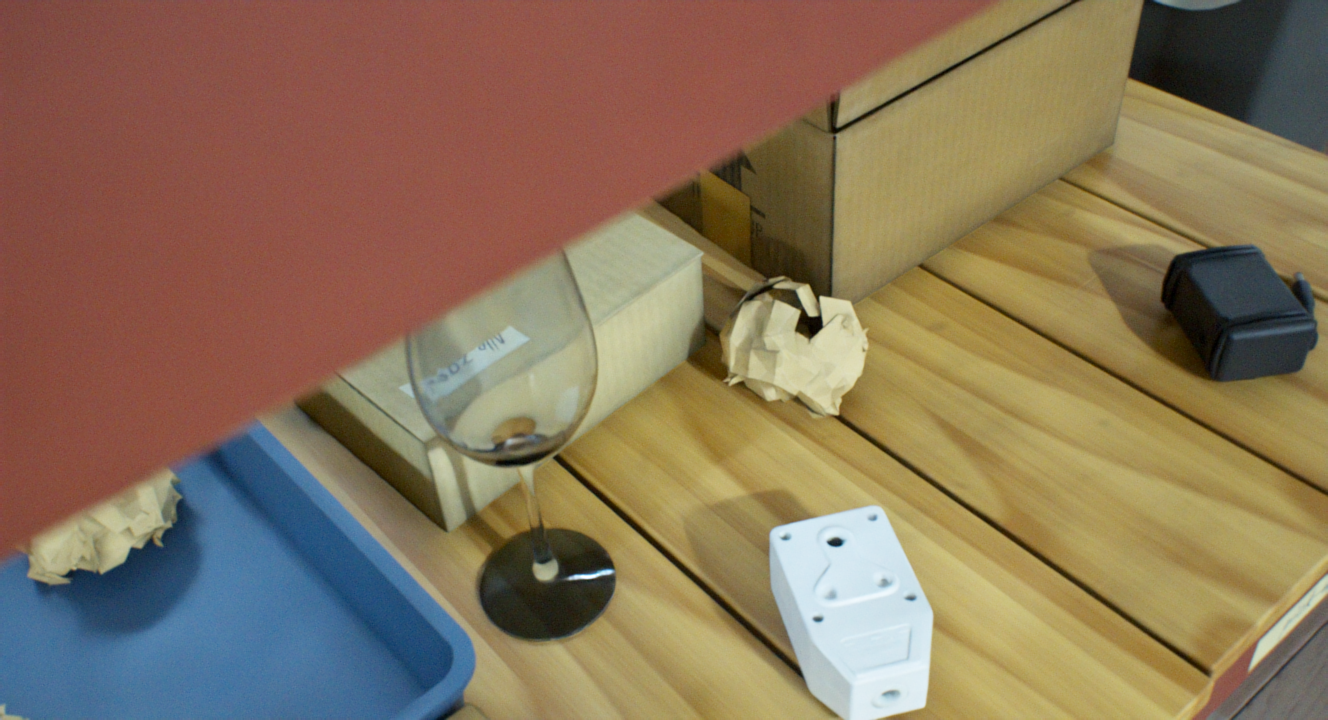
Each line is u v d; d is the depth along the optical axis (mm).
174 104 148
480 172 182
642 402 765
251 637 658
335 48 158
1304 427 716
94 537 678
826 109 710
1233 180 880
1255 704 924
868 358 779
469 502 701
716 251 865
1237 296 737
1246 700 927
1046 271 826
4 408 153
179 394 167
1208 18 1050
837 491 705
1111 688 608
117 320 156
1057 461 710
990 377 760
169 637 662
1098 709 600
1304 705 922
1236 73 1076
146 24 142
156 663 652
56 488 162
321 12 154
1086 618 636
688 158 209
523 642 647
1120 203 873
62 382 156
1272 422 720
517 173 187
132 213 151
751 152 787
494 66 175
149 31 142
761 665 628
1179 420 726
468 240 187
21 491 159
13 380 152
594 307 719
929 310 807
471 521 707
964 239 855
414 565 688
